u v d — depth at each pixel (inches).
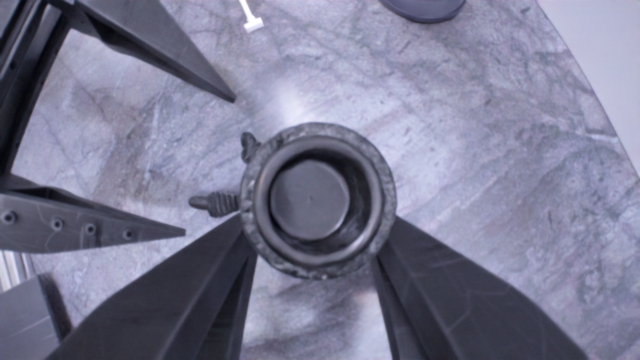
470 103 9.47
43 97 10.64
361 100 9.68
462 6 9.66
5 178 4.26
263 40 10.15
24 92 4.47
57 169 10.15
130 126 10.10
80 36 10.88
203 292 2.49
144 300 2.29
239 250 3.42
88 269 9.58
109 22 4.06
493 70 9.56
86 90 10.47
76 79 10.59
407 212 9.19
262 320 9.06
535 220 8.89
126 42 5.15
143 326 2.02
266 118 9.80
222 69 10.11
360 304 8.95
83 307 9.43
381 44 9.88
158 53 4.67
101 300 9.42
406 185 9.29
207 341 3.13
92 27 4.63
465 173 9.22
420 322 2.39
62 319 9.42
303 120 9.72
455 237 9.01
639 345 8.09
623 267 8.44
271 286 9.17
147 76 10.30
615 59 7.92
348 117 9.64
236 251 3.32
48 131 10.40
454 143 9.35
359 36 9.96
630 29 7.21
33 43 4.45
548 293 8.57
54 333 8.33
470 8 9.89
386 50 9.85
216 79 5.18
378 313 8.89
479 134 9.34
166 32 4.52
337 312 8.96
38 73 4.60
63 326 9.38
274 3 10.33
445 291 2.35
